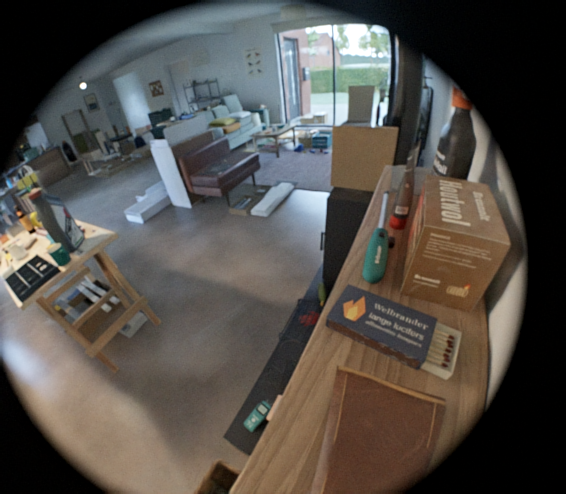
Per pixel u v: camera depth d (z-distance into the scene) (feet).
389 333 0.807
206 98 19.721
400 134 3.284
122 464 3.453
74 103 24.708
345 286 1.085
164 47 18.843
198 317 5.681
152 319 5.534
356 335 0.853
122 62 20.118
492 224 0.715
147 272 7.323
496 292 0.816
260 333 5.097
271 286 6.087
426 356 0.720
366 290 1.048
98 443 3.735
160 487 3.168
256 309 5.601
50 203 3.364
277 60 15.739
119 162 18.006
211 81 18.430
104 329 5.805
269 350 4.768
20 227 5.169
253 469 0.621
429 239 0.787
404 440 0.570
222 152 10.557
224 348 4.952
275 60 15.801
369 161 3.393
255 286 6.173
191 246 8.042
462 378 0.694
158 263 7.592
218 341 5.101
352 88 14.613
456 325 0.842
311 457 0.623
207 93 20.211
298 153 13.781
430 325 0.798
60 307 5.891
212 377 4.510
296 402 0.749
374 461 0.546
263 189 10.619
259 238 7.795
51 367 5.089
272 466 0.621
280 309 5.497
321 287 4.625
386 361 0.798
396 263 1.142
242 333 5.164
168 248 8.167
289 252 7.015
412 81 2.759
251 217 8.913
